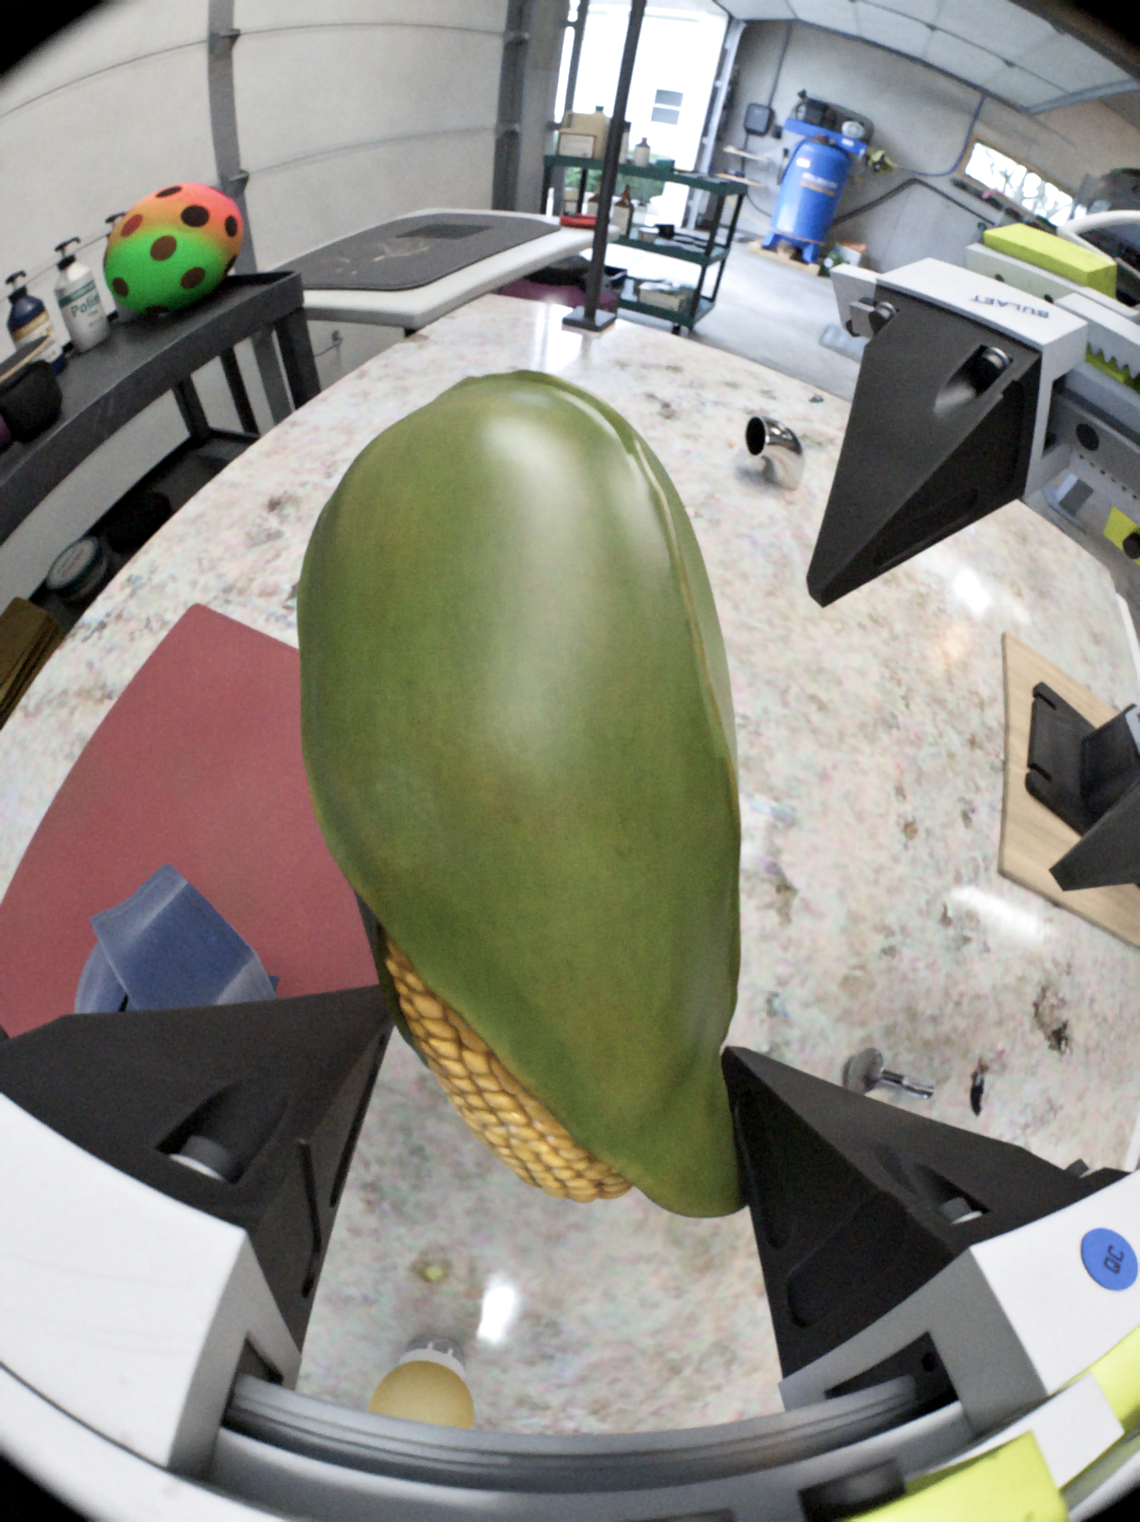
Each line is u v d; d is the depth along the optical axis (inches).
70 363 17.35
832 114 81.14
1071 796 14.07
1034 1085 10.83
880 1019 11.50
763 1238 2.36
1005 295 2.42
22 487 12.50
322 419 18.50
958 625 17.38
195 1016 2.05
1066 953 12.57
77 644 13.18
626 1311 8.20
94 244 18.38
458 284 26.61
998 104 44.84
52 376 12.83
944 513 3.27
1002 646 17.26
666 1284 8.56
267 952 10.57
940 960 12.23
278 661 13.52
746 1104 3.21
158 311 17.70
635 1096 2.44
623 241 64.88
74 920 9.90
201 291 18.19
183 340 16.03
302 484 16.70
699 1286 8.56
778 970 11.83
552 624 2.11
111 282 14.07
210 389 42.07
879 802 13.91
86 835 10.83
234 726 12.61
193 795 11.74
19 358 10.55
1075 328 2.07
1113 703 17.44
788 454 17.45
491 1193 9.22
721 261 72.63
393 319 25.24
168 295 16.66
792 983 11.73
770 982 11.70
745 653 15.39
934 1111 10.55
